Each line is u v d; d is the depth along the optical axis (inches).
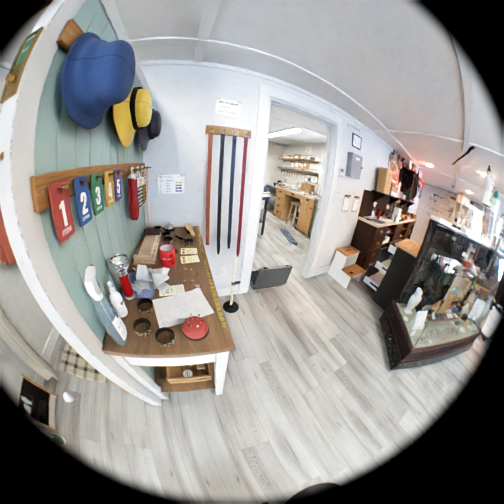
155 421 15.28
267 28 18.78
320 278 80.78
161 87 35.47
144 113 19.68
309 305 62.04
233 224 57.54
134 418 13.86
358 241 79.33
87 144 13.22
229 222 54.40
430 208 114.98
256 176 53.28
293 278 81.30
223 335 17.76
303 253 108.10
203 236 55.75
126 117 18.10
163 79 34.57
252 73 40.16
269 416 20.25
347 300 62.23
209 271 30.83
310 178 142.39
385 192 71.90
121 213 27.27
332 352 37.92
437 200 101.63
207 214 51.47
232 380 31.85
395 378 17.12
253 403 24.61
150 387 17.93
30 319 15.08
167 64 32.65
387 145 71.22
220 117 44.10
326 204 68.09
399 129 43.80
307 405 21.62
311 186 149.26
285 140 163.37
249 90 42.97
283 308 61.18
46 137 6.13
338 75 30.02
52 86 4.32
